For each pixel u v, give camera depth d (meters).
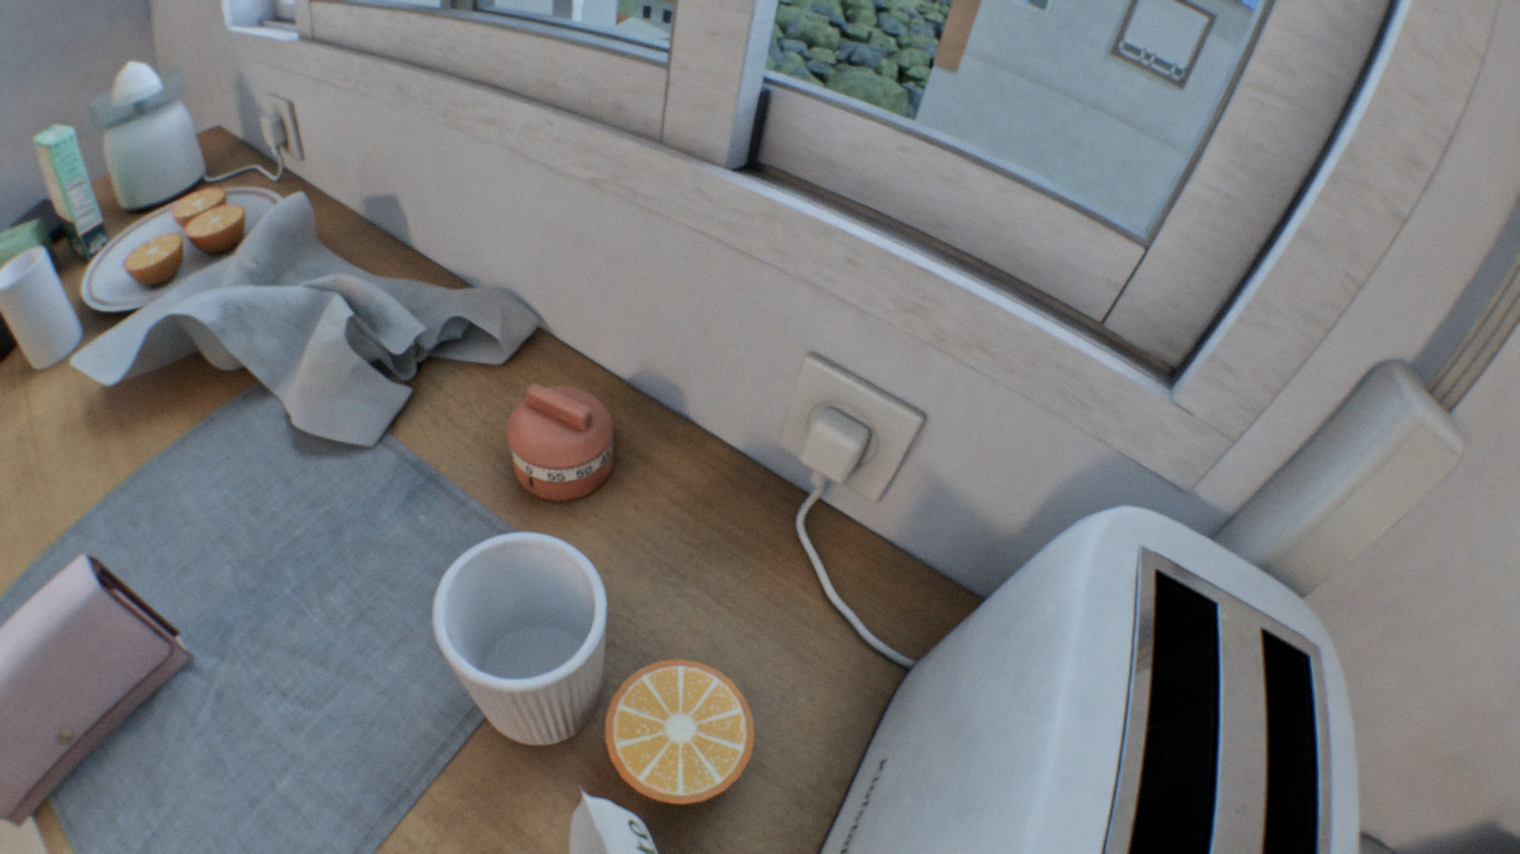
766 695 0.321
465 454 0.400
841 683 0.333
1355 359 0.185
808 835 0.268
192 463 0.338
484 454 0.403
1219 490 0.257
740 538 0.395
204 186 0.616
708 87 0.309
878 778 0.240
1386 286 0.162
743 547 0.390
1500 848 0.162
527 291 0.497
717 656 0.333
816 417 0.353
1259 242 0.223
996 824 0.131
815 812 0.278
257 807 0.212
